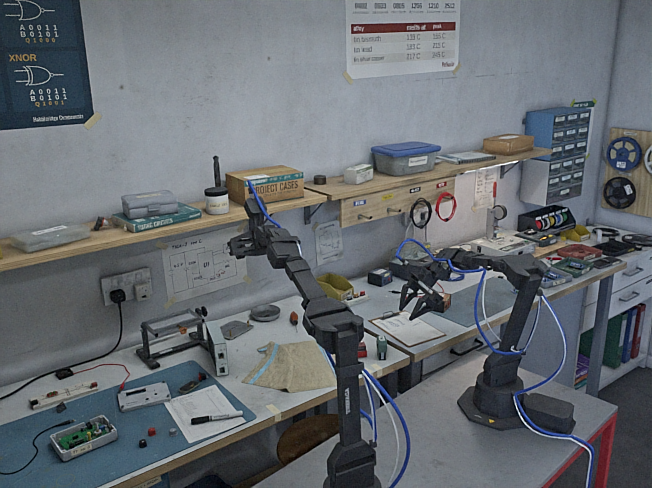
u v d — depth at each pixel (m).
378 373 1.782
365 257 2.502
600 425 1.614
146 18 1.747
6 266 1.474
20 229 1.679
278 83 2.059
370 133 2.357
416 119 2.488
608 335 3.252
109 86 1.730
